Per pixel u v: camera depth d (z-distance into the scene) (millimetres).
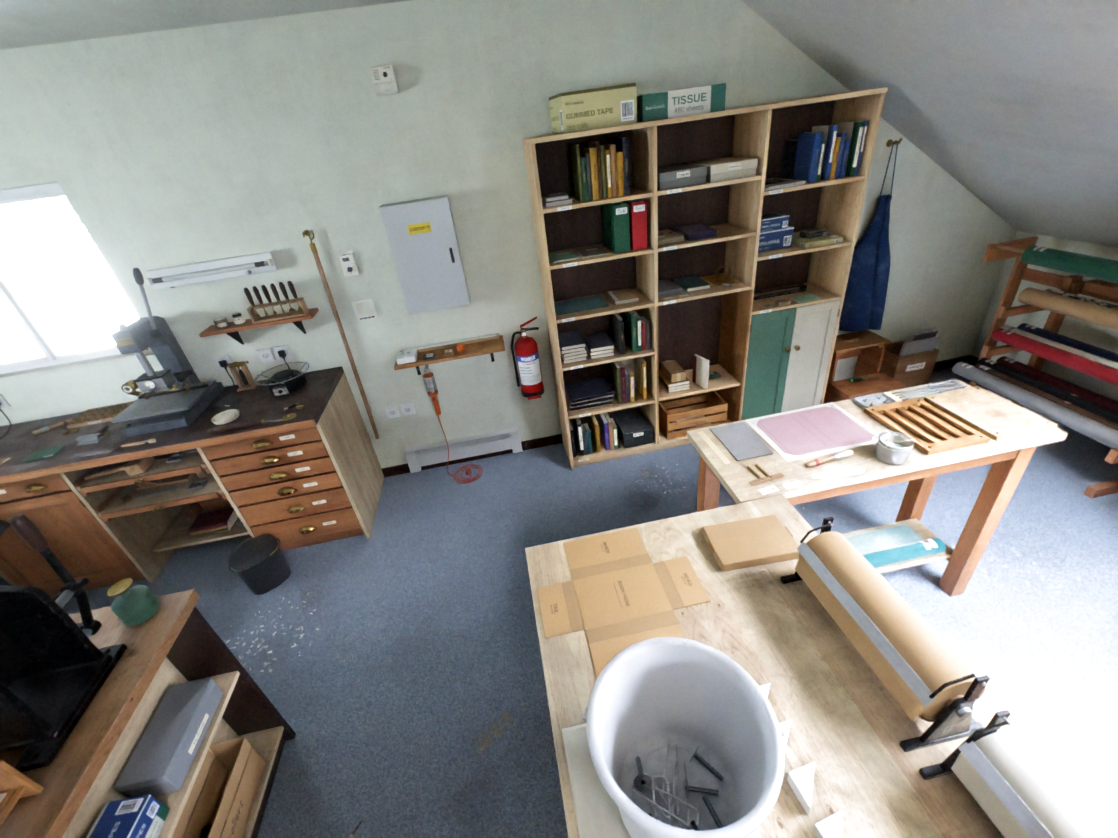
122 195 2343
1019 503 2496
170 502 2513
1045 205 2702
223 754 1691
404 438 3270
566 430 3044
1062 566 2160
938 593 2122
